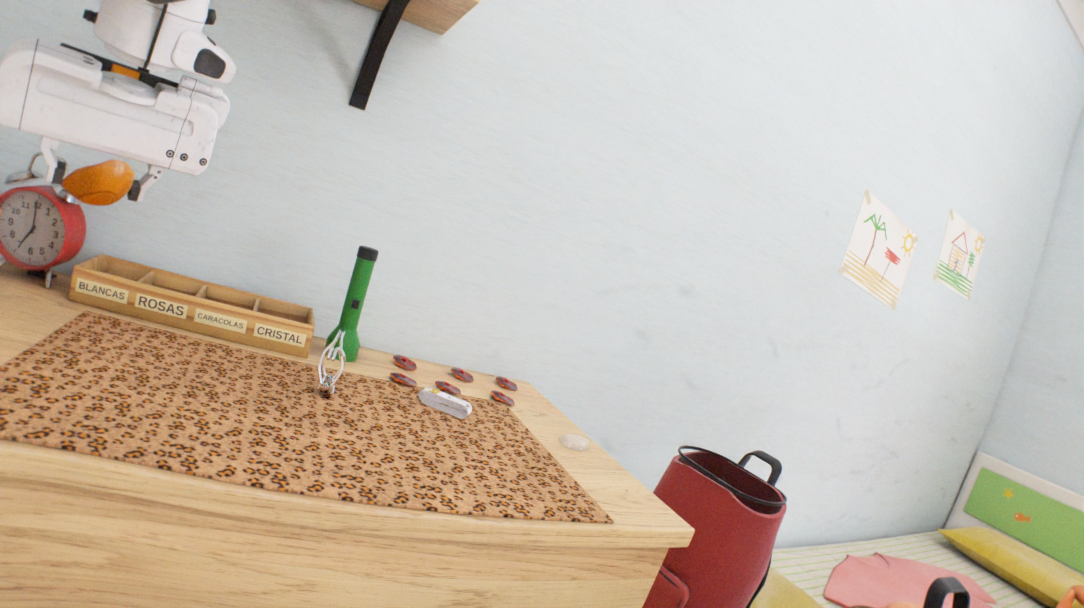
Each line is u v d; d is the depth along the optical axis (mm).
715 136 980
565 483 549
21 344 392
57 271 601
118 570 325
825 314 1215
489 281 865
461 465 513
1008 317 1727
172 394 426
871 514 1549
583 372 972
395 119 753
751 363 1142
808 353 1218
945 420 1641
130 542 325
